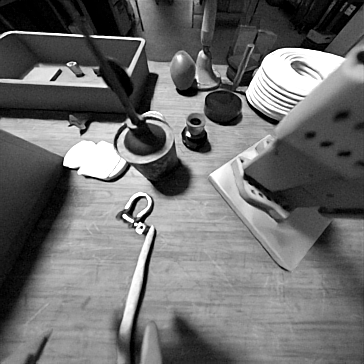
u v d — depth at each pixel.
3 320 0.091
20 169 0.105
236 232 0.122
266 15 3.233
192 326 0.092
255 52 1.760
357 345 0.091
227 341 0.090
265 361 0.086
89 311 0.094
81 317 0.093
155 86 0.226
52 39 0.203
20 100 0.168
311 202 0.086
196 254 0.113
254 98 0.189
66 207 0.127
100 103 0.168
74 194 0.134
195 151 0.164
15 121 0.177
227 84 0.236
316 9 2.393
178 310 0.096
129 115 0.074
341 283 0.107
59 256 0.109
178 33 2.517
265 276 0.107
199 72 0.213
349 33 1.878
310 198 0.085
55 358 0.084
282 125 0.053
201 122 0.138
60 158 0.139
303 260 0.113
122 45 0.207
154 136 0.094
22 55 0.211
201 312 0.096
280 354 0.088
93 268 0.106
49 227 0.119
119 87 0.059
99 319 0.093
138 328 0.091
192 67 0.185
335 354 0.089
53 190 0.133
